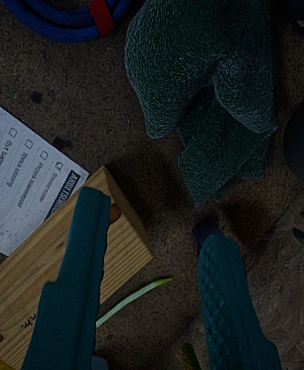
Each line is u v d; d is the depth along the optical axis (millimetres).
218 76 233
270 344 80
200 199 284
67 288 67
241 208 339
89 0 216
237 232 351
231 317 83
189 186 275
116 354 373
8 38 209
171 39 198
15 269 248
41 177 256
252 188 332
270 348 79
